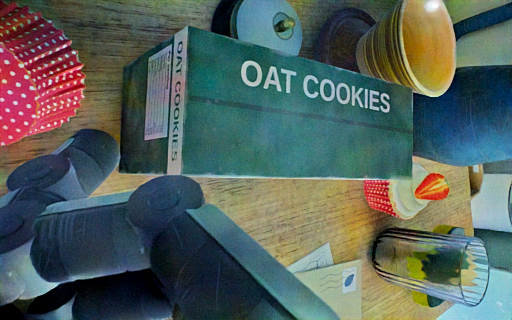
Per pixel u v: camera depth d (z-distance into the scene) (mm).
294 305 60
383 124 266
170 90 184
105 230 77
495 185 1813
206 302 64
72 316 92
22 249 75
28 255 77
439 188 365
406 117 285
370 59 330
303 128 217
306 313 59
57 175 108
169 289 72
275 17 283
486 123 349
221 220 77
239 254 68
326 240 370
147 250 80
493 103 344
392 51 299
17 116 164
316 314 59
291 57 214
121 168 242
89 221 78
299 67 217
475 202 1855
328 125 230
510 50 478
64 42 181
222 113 183
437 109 378
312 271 351
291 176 210
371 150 256
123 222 78
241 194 309
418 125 400
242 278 64
